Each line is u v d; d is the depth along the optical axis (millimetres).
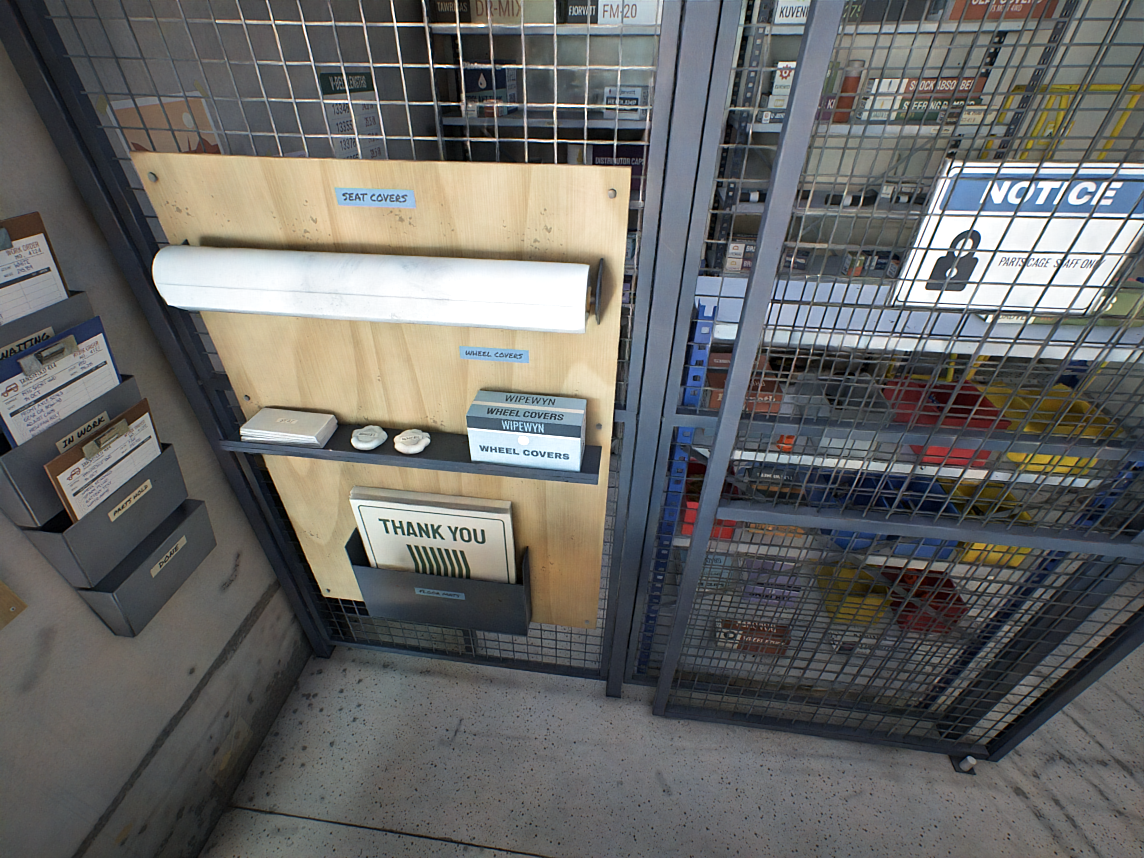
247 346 1173
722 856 1520
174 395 1300
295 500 1465
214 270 936
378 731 1795
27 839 1053
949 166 824
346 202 953
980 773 1703
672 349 1069
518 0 2339
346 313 938
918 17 2209
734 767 1709
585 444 1212
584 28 2344
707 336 1102
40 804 1072
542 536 1417
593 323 1032
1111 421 1047
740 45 2624
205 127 1331
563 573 1499
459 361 1124
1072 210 840
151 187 986
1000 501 1105
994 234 873
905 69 766
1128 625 1277
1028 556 1281
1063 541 1130
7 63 919
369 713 1844
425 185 918
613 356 1069
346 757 1728
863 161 2916
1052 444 1015
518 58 2843
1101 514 1185
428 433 1243
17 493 921
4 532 965
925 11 728
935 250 838
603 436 1192
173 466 1223
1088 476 1131
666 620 1994
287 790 1651
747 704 1725
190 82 1281
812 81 717
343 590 1700
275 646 1790
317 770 1696
